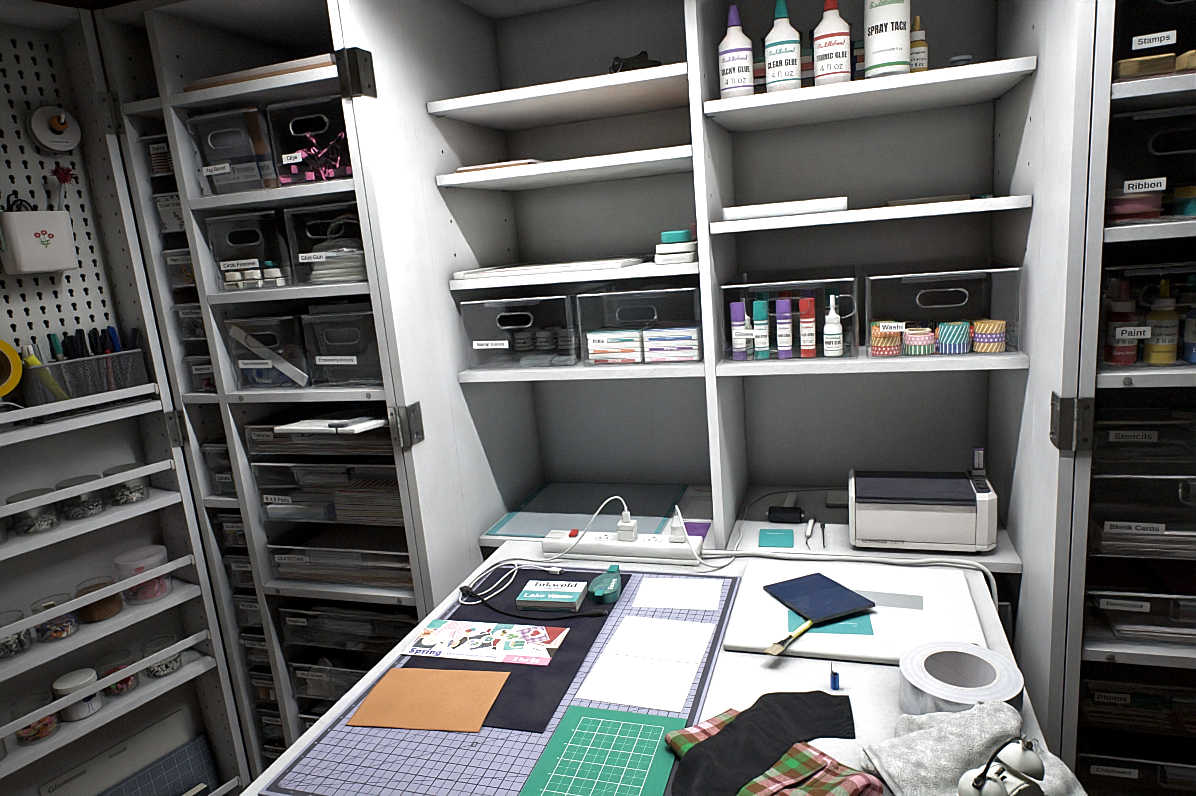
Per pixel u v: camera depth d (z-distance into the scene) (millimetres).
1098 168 923
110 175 1359
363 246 1256
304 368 1438
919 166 1466
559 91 1298
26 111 1319
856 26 1445
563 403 1808
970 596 1123
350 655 1686
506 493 1673
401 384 1294
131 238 1381
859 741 852
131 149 1358
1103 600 1052
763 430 1676
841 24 1171
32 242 1275
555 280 1377
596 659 1058
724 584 1246
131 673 1421
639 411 1754
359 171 1227
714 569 1310
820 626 1074
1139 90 895
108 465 1472
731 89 1236
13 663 1271
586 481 1836
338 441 1400
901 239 1505
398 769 868
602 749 868
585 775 829
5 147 1310
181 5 1273
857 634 1046
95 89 1323
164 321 1420
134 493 1434
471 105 1351
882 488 1311
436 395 1397
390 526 1617
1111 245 1238
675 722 905
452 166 1467
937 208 1163
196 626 1568
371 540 1546
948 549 1280
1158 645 1048
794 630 1070
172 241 1437
